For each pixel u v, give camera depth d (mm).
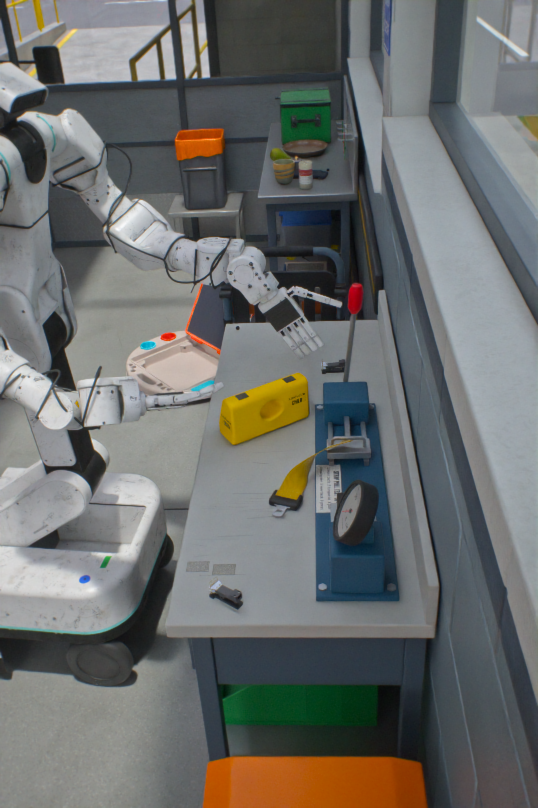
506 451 798
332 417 1737
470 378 920
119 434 3281
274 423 1748
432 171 1600
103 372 3727
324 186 3169
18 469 2473
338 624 1291
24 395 1599
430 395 1344
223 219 4989
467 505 1010
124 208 1965
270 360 2039
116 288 4542
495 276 1156
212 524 1512
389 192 2024
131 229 1956
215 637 1359
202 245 1816
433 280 1157
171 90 4588
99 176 1905
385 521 1476
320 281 2537
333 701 1701
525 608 731
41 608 2055
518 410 859
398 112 2000
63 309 1955
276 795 1198
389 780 1208
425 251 1250
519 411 857
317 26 7360
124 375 3693
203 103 4618
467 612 1030
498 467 777
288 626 1296
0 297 1736
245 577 1390
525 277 1085
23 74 1605
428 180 1552
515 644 772
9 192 1624
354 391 1749
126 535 2373
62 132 1795
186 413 3390
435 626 1281
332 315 2599
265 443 1729
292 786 1208
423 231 1323
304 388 1749
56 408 1583
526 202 1304
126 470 3068
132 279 4640
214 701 1440
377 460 1635
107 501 2317
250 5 7292
